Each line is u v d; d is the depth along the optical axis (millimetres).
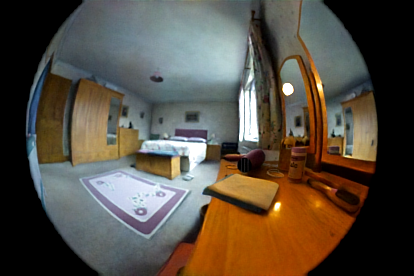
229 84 2952
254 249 65
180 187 1659
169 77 2671
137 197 1115
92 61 1237
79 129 1345
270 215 126
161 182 1753
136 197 1108
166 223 778
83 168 1273
